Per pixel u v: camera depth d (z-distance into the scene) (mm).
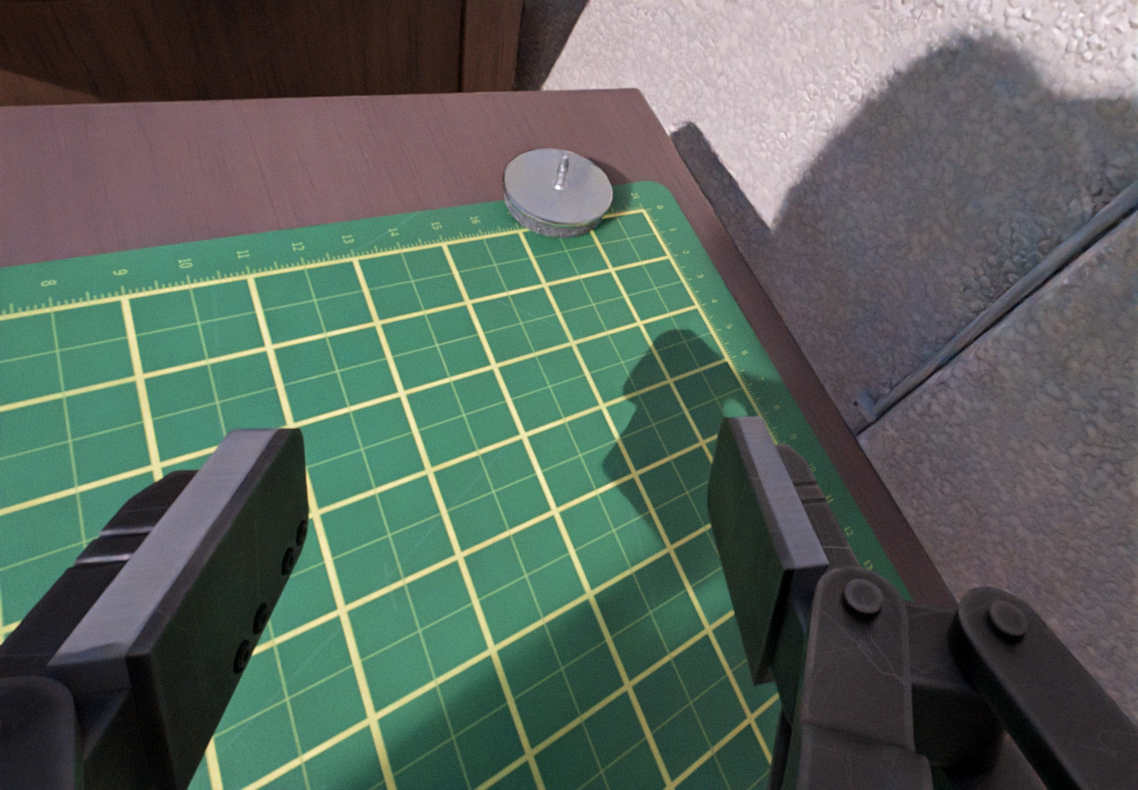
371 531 158
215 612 67
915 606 85
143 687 57
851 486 230
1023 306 264
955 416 288
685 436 211
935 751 78
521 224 231
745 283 266
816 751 55
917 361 350
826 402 248
